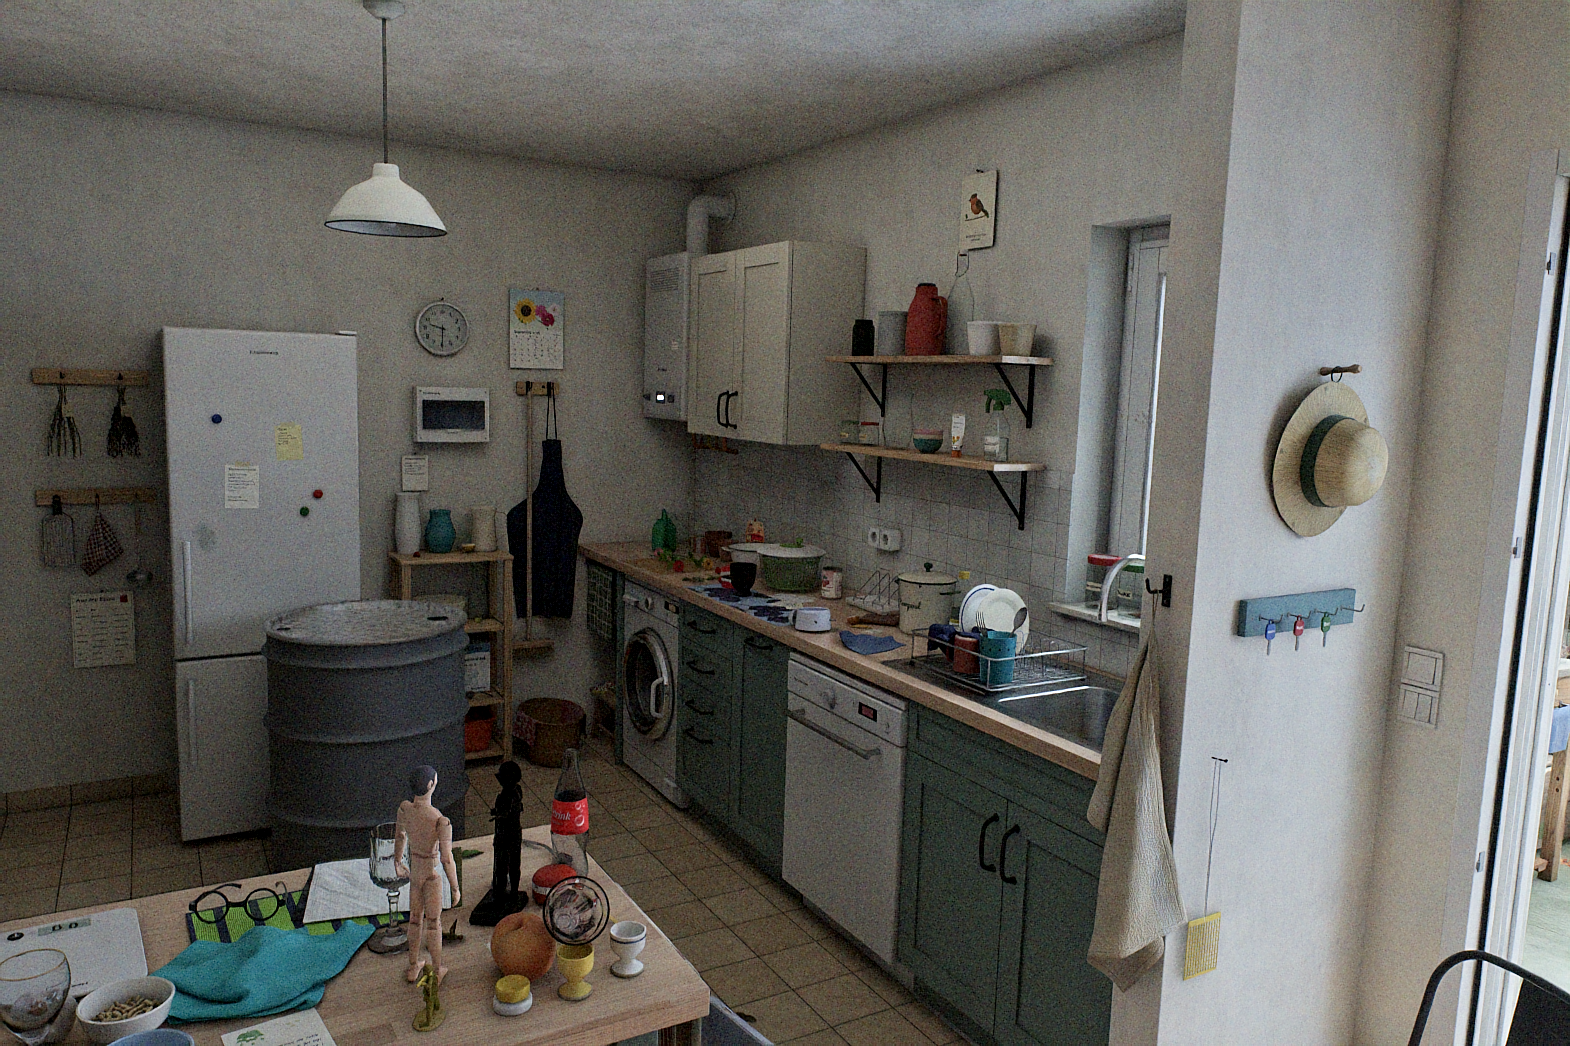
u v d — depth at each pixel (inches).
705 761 158.55
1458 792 88.80
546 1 106.79
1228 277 76.76
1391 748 93.54
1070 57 119.23
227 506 146.58
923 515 148.24
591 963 54.95
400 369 180.06
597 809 168.97
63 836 153.27
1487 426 85.94
